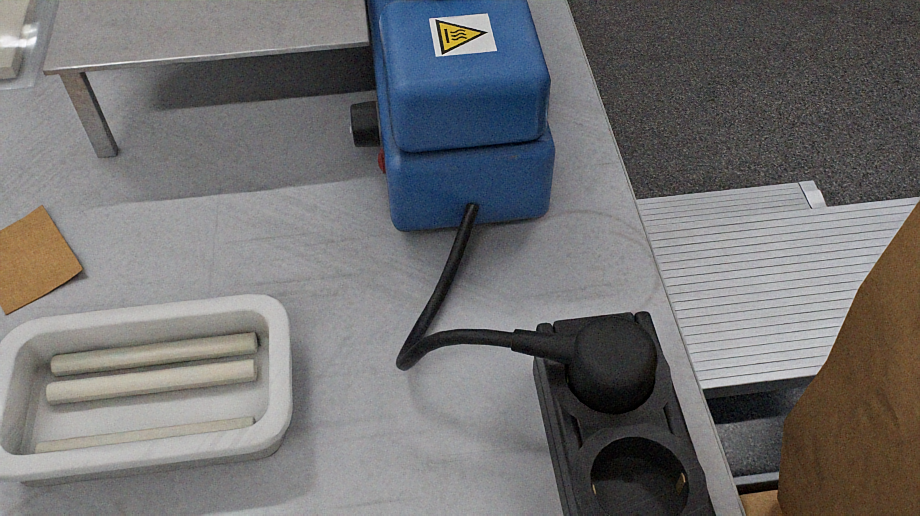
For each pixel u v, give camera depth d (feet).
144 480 1.353
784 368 2.997
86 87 1.644
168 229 1.666
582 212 1.684
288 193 1.721
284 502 1.330
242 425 1.359
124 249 1.637
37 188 1.734
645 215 4.383
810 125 5.802
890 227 3.380
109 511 1.323
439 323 1.529
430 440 1.391
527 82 1.381
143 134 1.827
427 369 1.472
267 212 1.691
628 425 1.252
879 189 5.445
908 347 1.683
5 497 1.338
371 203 1.703
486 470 1.359
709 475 1.351
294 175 1.751
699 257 3.297
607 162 1.766
